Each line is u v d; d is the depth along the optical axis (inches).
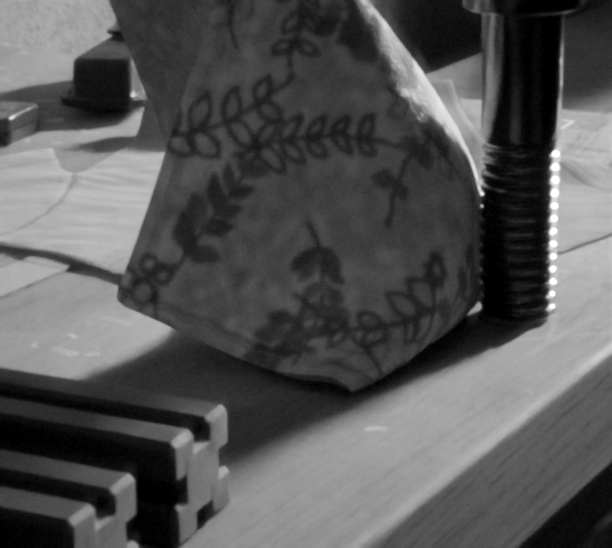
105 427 18.01
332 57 22.39
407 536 18.86
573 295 25.17
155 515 17.89
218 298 22.79
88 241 27.63
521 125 23.08
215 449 18.39
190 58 22.93
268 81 22.49
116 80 36.00
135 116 36.41
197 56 22.82
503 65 22.91
